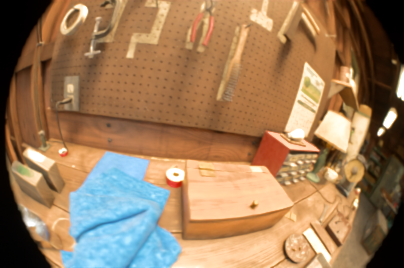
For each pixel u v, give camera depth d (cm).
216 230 20.9
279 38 36.5
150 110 37.5
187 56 33.4
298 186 49.7
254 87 43.5
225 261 18.1
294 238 23.0
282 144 42.3
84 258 5.1
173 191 34.5
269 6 29.0
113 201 18.8
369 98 153.8
